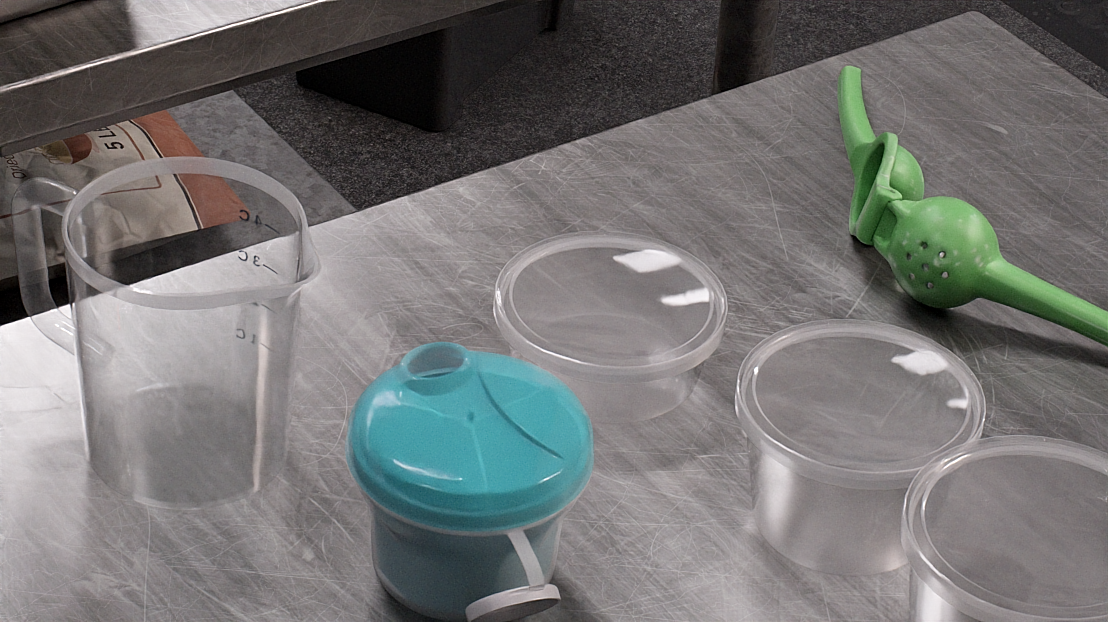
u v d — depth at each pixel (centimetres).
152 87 166.9
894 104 172.9
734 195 163.2
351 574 133.2
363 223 158.4
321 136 323.4
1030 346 152.2
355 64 326.0
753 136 168.8
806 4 356.5
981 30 181.4
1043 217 163.2
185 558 133.3
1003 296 151.7
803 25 351.9
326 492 138.2
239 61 169.9
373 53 323.7
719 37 202.2
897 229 153.4
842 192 164.2
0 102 160.9
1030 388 149.0
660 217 160.8
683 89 337.1
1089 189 166.0
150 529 134.9
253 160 271.3
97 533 134.3
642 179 164.1
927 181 165.7
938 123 171.3
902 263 152.4
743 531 137.7
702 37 347.9
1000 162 168.0
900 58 177.7
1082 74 345.9
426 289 153.4
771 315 153.3
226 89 197.0
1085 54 350.0
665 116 170.1
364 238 157.2
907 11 356.6
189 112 277.9
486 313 151.9
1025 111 173.1
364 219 158.8
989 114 172.6
